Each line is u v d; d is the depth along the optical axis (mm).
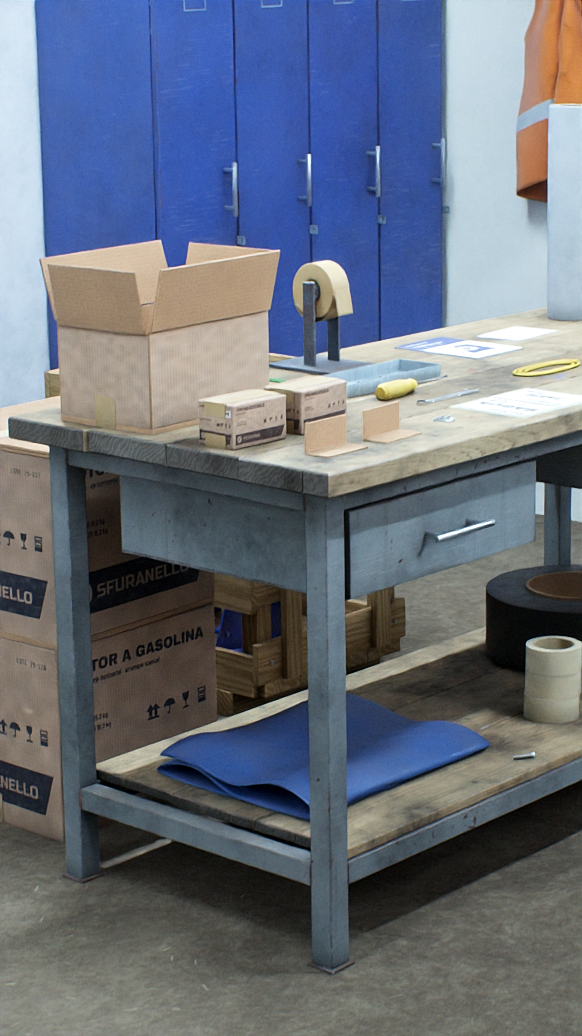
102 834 4589
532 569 5113
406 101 6822
